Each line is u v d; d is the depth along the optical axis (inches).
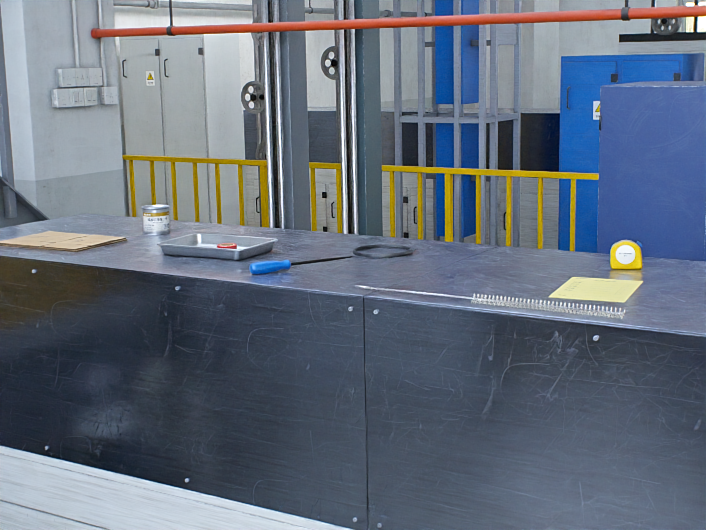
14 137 210.20
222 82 356.91
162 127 361.94
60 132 213.62
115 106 225.53
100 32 217.17
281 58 208.33
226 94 359.10
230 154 363.27
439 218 319.34
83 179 219.64
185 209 362.36
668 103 142.34
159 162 364.88
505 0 404.96
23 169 210.35
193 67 351.02
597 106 286.67
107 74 222.95
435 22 179.30
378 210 208.69
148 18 388.23
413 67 550.19
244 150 440.16
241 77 434.92
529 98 406.27
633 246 96.93
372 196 206.43
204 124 352.47
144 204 371.35
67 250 112.10
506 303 84.21
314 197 270.87
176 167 361.43
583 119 289.21
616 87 145.52
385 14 509.26
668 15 160.02
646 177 145.39
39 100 208.62
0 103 162.24
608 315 80.21
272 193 208.27
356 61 200.88
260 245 107.03
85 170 219.91
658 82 155.25
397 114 313.31
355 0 198.93
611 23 514.58
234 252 104.92
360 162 203.93
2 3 205.98
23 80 206.45
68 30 213.36
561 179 295.05
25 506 115.26
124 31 213.94
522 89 407.12
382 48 523.61
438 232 320.25
